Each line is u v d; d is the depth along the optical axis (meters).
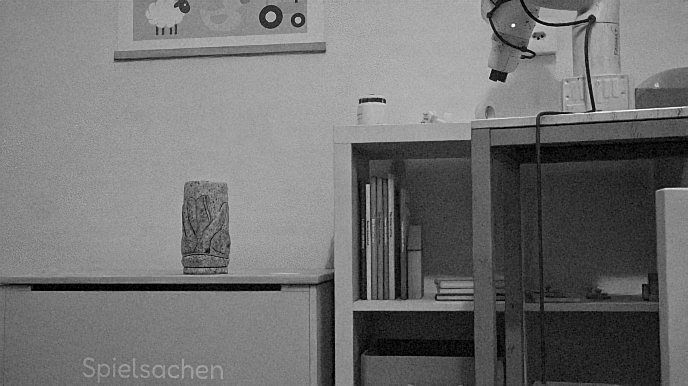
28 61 2.227
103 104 2.188
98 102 2.190
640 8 2.000
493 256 1.321
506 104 2.034
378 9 2.095
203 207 1.734
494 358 1.303
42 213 2.195
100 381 1.718
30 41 2.229
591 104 1.320
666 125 1.227
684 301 0.389
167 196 2.147
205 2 2.160
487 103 1.749
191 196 1.749
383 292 1.784
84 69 2.202
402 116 2.069
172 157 2.151
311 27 2.114
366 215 1.791
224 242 1.757
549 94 2.020
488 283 1.307
